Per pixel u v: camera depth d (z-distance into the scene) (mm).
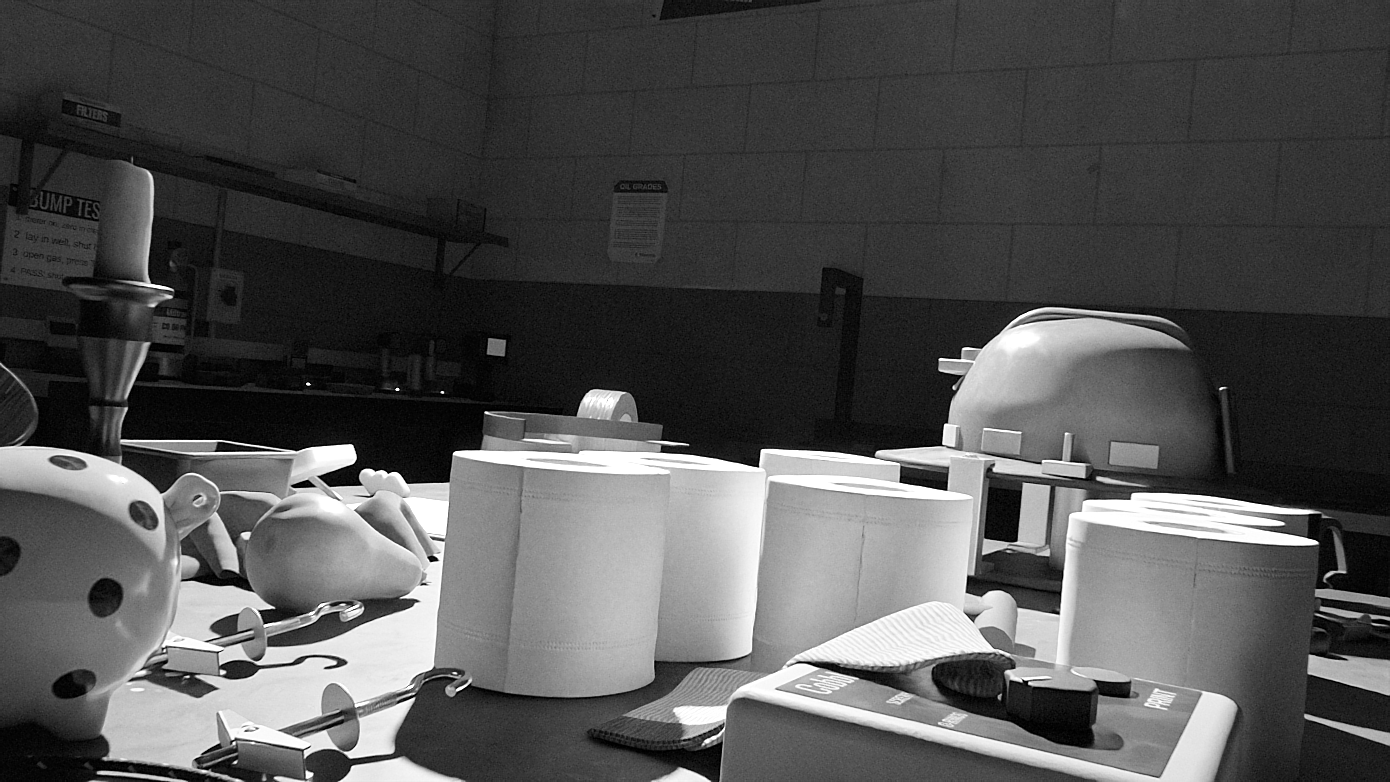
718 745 475
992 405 1023
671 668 599
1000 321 3237
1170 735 366
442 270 4016
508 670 519
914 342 3357
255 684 501
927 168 3363
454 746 443
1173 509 659
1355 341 2809
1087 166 3141
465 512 535
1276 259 2903
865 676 408
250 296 3347
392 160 3800
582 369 3929
